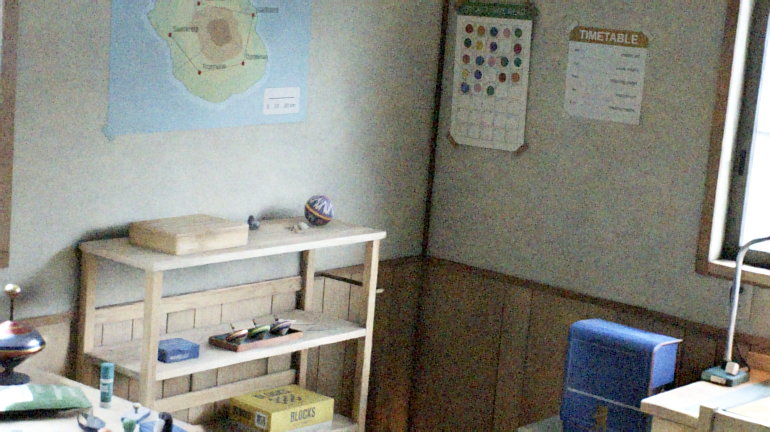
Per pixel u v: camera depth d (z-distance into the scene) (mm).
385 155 4954
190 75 4254
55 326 4048
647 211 4631
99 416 3528
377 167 4934
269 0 4435
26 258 3943
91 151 4040
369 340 4601
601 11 4677
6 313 3926
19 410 3455
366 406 5100
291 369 4775
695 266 4533
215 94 4338
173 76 4208
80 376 4115
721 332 4500
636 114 4624
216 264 4461
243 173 4479
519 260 4945
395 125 4965
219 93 4349
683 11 4502
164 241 4002
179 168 4285
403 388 5237
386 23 4844
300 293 4743
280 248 4219
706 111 4480
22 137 3868
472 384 5104
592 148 4736
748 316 4442
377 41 4826
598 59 4695
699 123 4497
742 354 4466
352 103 4788
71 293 4073
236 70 4384
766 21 4414
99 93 4027
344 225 4593
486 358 5058
